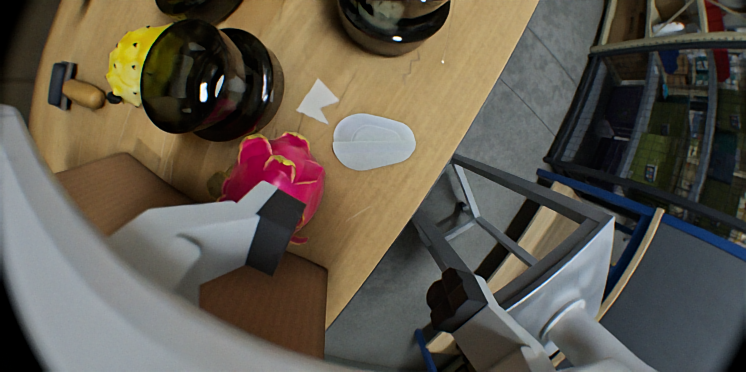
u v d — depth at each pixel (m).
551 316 0.328
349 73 0.209
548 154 1.338
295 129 0.212
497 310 0.059
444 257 0.474
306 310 0.172
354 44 0.203
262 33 0.185
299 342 0.136
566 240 0.336
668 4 0.584
